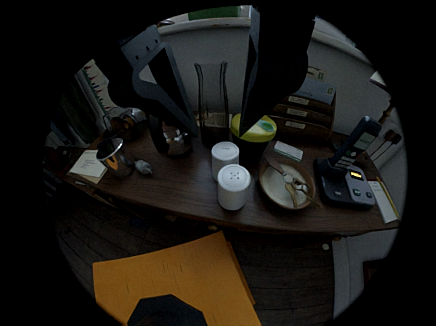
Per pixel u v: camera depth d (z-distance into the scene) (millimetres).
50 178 868
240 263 781
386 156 423
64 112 444
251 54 57
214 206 235
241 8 218
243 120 80
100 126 627
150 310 173
